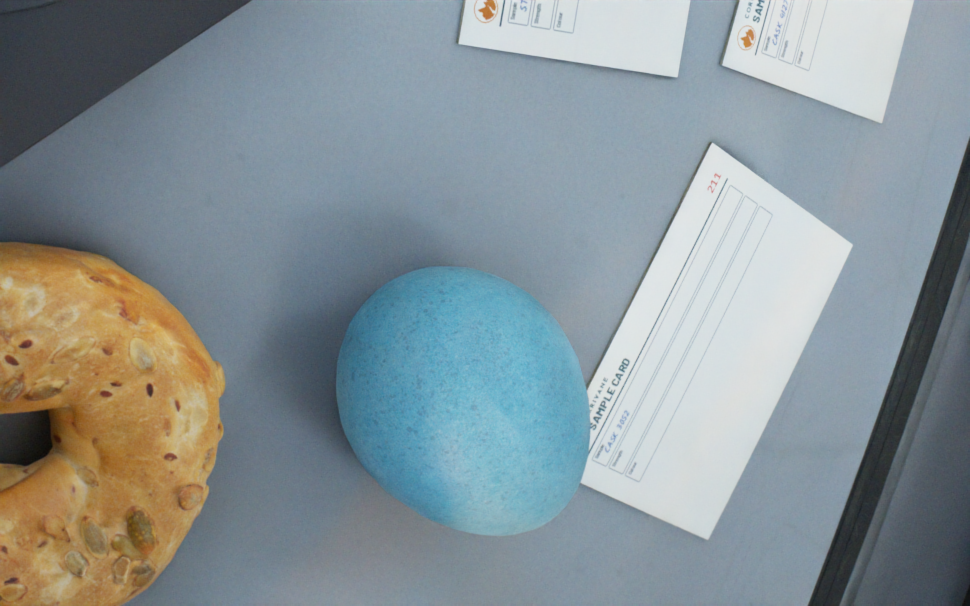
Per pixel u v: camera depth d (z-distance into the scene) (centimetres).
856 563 177.7
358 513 37.7
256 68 35.2
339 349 37.0
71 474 31.3
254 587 36.1
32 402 30.4
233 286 35.3
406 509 38.5
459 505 33.5
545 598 41.4
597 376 41.5
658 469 43.2
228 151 34.9
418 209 38.0
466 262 38.9
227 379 35.4
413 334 33.1
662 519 43.5
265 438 36.0
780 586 46.9
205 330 34.9
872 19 46.5
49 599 30.0
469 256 39.0
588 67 40.6
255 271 35.6
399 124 37.5
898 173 48.0
